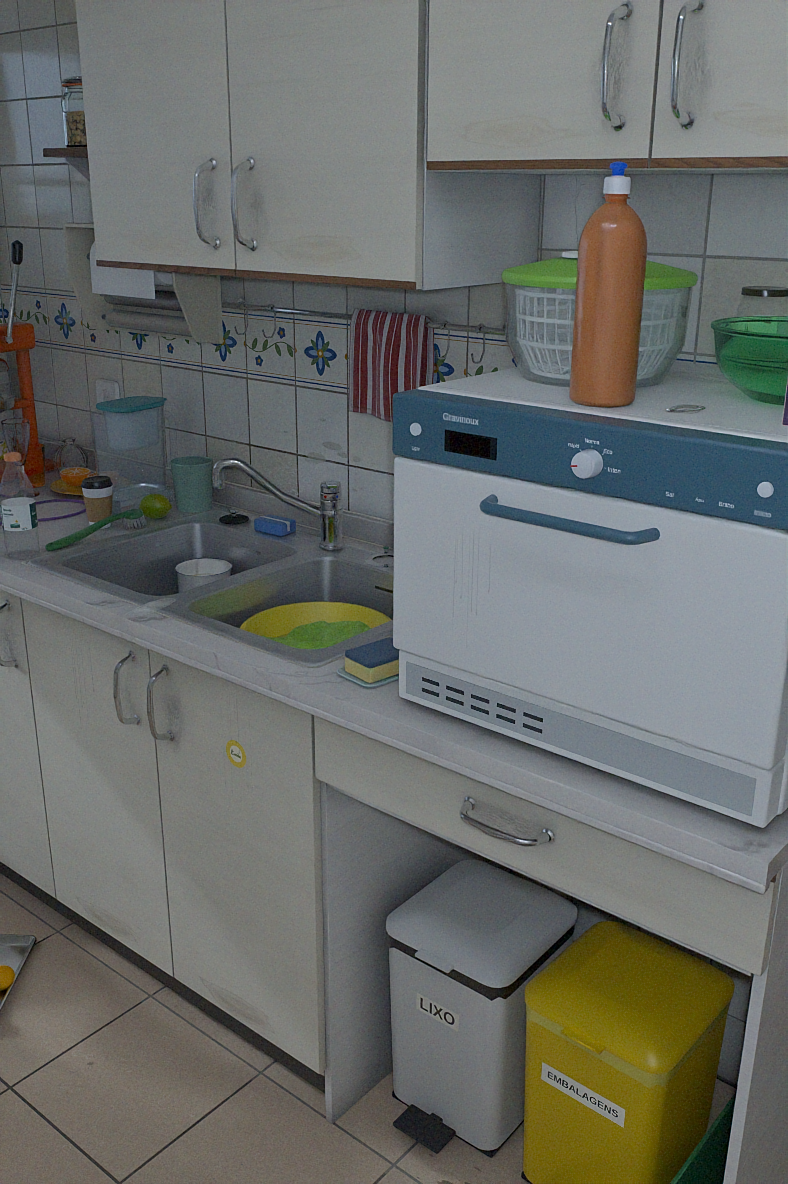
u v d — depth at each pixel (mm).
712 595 1208
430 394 1411
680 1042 1648
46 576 2102
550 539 1326
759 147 1298
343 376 2264
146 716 2010
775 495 1129
